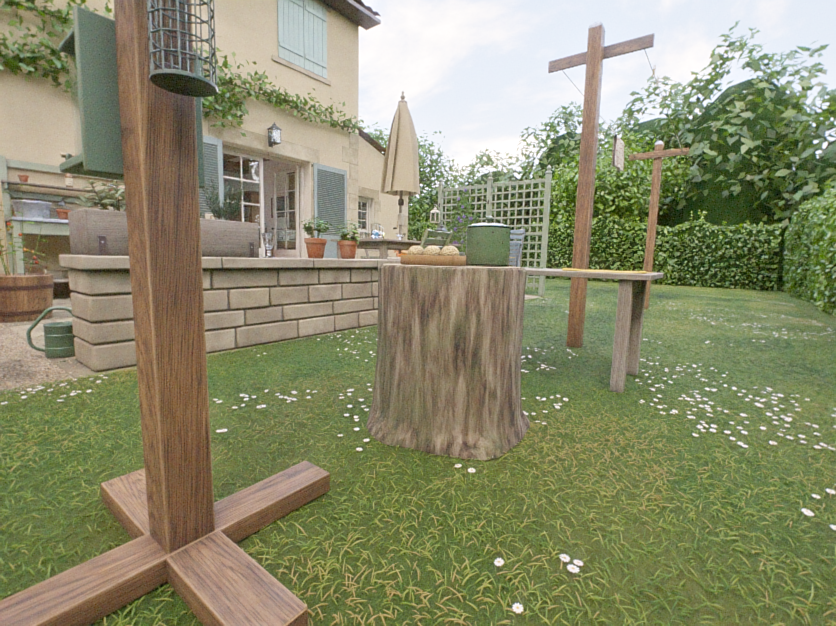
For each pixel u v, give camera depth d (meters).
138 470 0.908
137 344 0.650
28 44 4.284
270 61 6.521
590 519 0.847
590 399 1.585
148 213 0.588
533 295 6.231
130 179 0.606
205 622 0.573
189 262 0.640
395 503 0.889
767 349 2.605
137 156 0.582
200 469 0.686
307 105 6.930
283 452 1.109
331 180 7.700
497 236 1.226
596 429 1.298
